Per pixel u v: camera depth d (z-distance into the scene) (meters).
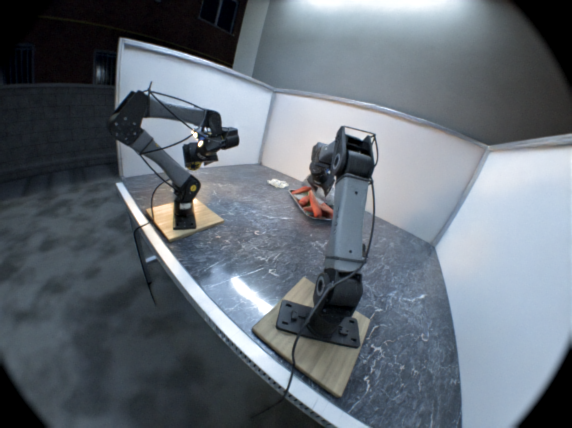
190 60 0.730
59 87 1.523
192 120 0.449
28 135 1.429
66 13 1.445
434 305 0.493
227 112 1.074
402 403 0.235
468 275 0.483
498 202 0.465
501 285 0.313
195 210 0.651
